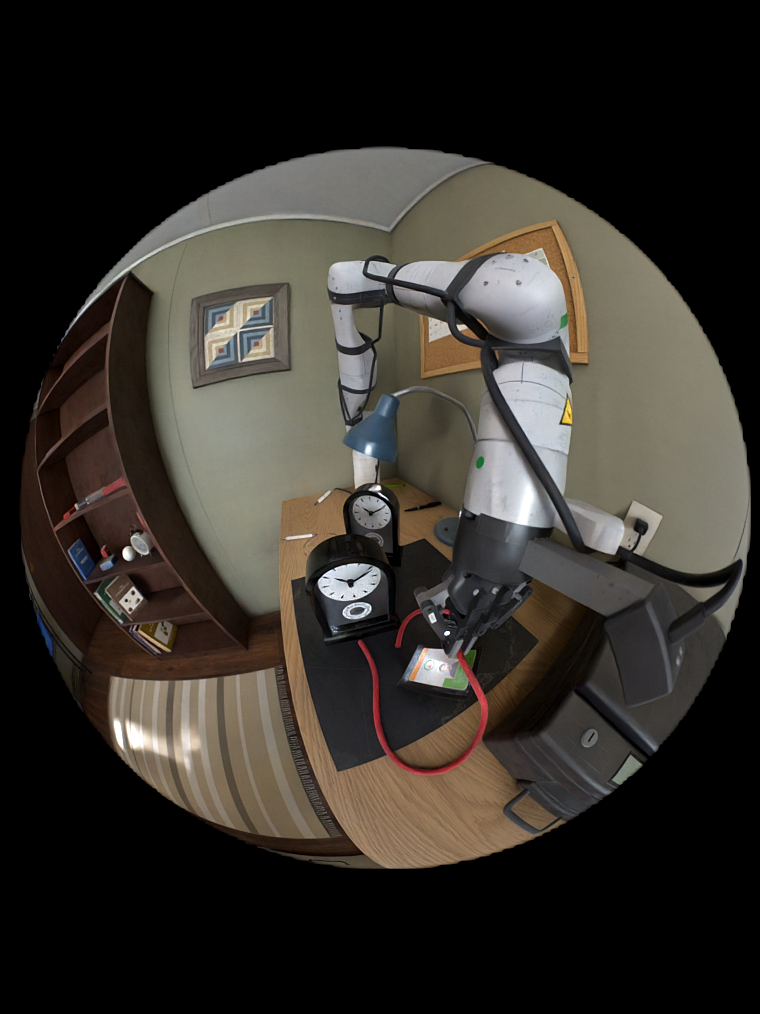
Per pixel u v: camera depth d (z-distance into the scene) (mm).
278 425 689
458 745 128
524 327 77
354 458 642
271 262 333
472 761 104
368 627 283
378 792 79
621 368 142
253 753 319
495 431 107
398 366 764
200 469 600
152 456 428
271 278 379
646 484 163
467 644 167
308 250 355
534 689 159
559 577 76
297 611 329
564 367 89
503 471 104
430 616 139
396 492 844
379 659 252
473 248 227
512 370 89
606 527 64
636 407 146
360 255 441
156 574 603
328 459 847
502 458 104
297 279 425
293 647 263
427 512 674
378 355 727
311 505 756
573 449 288
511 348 101
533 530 100
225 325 405
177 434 495
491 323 90
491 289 67
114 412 209
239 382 544
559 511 78
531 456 85
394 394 358
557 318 63
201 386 472
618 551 73
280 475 778
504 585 144
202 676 571
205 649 669
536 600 314
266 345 521
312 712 173
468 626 145
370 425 357
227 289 326
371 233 374
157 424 433
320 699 191
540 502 95
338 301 212
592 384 207
